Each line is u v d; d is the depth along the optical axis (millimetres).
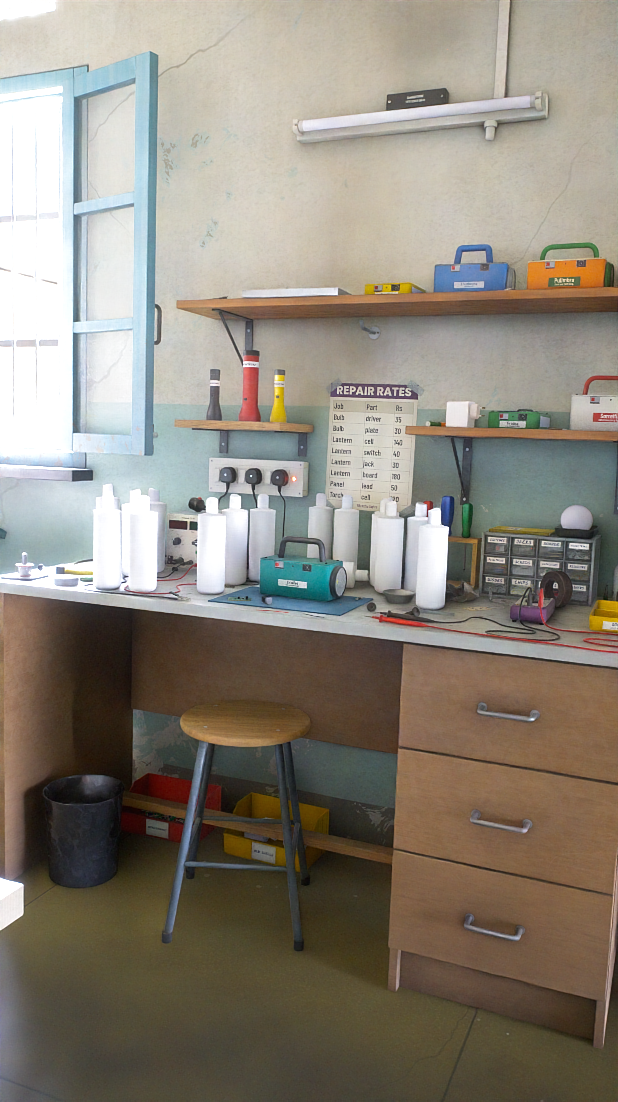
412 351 2277
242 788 2596
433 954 1759
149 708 2630
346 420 2363
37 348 2807
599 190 2071
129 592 1979
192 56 2430
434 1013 1757
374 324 2308
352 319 2330
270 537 2169
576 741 1612
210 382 2354
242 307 2223
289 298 2157
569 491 2163
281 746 1971
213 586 1979
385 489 2340
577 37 2057
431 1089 1549
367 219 2288
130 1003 1754
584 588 2009
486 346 2205
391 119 2176
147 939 1979
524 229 2143
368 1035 1684
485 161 2163
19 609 2165
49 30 2595
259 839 2381
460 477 2195
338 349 2352
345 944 1987
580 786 1617
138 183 2386
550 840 1648
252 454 2478
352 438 2361
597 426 2001
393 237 2267
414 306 2108
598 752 1599
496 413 2062
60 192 2716
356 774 2452
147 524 1962
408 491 2317
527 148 2123
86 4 2540
